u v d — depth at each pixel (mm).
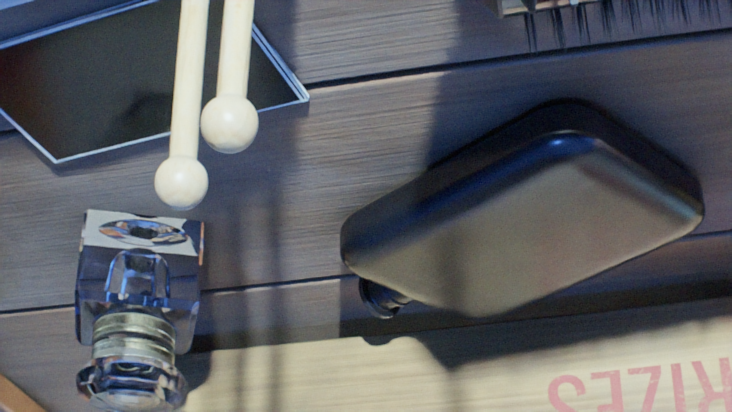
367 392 552
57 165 463
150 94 421
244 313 575
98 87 417
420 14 389
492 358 547
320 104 431
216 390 569
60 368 632
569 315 549
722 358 521
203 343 604
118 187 477
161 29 391
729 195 486
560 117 420
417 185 460
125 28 390
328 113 435
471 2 384
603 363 534
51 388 657
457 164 447
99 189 478
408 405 544
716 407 511
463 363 549
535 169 427
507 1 283
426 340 559
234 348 609
